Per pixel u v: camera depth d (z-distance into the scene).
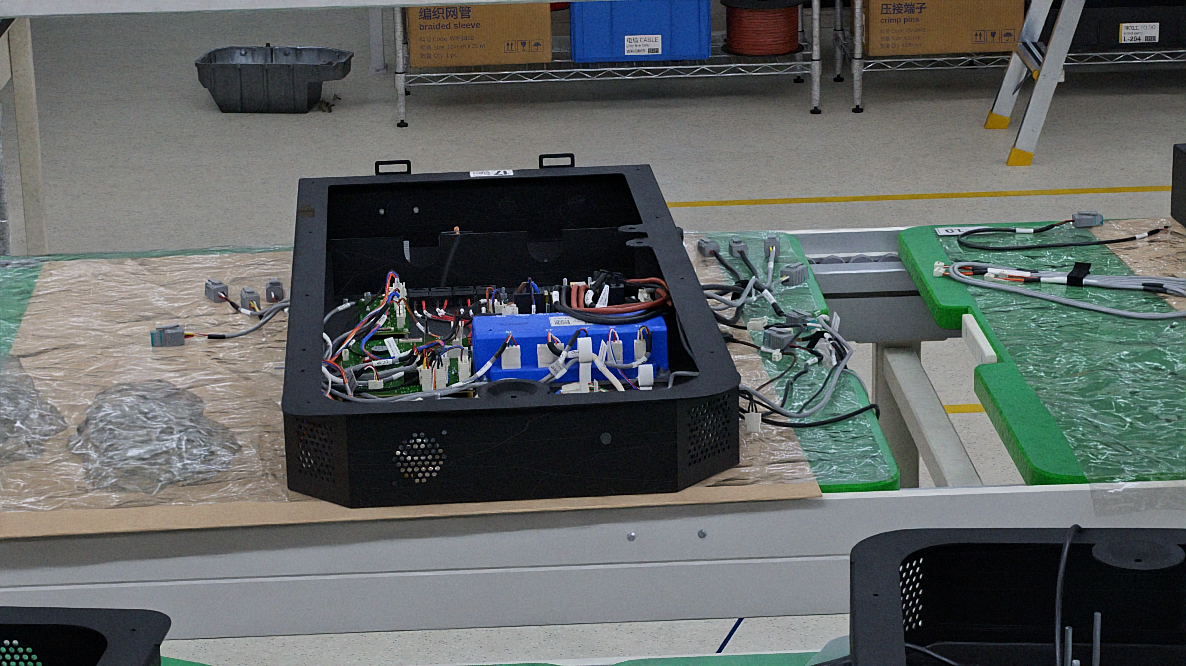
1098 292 3.378
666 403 2.716
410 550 2.747
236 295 3.435
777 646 4.367
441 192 3.602
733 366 2.802
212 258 3.598
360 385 3.038
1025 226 3.672
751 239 3.641
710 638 4.403
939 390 5.539
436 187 3.600
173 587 2.747
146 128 7.888
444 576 2.757
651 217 3.358
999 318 3.286
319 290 3.092
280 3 1.643
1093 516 2.770
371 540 2.742
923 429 3.377
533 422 2.711
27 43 5.682
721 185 7.132
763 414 2.953
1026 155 7.251
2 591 2.740
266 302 3.404
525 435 2.714
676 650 4.361
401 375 3.058
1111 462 2.813
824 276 3.619
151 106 8.158
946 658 2.136
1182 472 2.782
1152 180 7.083
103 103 8.210
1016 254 3.545
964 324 3.294
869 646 2.042
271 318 3.339
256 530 2.734
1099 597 2.263
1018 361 3.130
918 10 7.852
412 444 2.707
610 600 2.773
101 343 3.259
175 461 2.866
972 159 7.335
